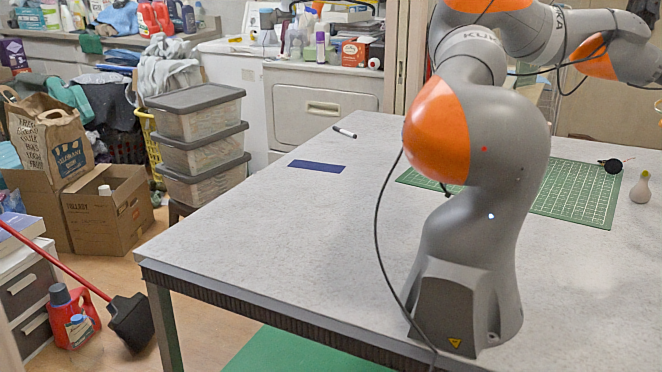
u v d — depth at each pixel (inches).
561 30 44.68
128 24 144.87
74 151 105.63
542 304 40.03
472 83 35.08
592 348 35.60
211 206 55.91
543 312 39.15
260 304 40.58
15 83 132.71
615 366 34.06
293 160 67.75
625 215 53.06
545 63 46.89
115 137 129.82
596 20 45.19
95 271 100.60
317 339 38.90
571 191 58.10
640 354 35.03
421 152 32.11
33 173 98.54
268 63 107.06
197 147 93.90
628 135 158.42
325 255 46.75
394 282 42.86
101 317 87.95
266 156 133.75
